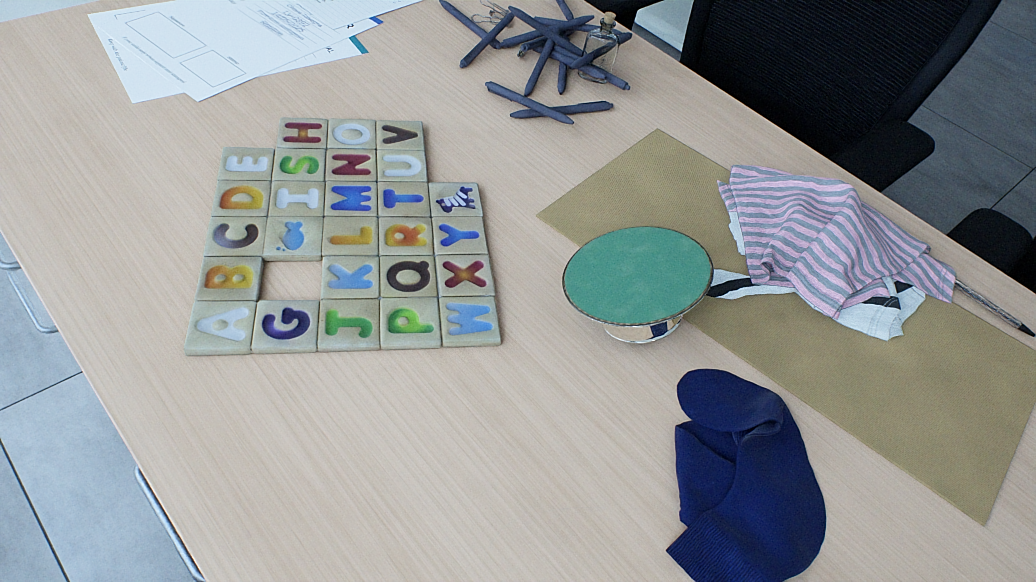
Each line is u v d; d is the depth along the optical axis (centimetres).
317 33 96.5
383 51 96.1
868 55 129.0
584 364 66.5
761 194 83.2
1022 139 245.8
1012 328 77.1
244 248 69.1
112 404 57.8
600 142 89.2
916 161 111.2
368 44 96.7
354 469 56.8
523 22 105.9
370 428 59.4
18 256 66.1
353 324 65.3
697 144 91.6
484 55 98.7
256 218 71.9
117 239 69.0
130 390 58.8
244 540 52.2
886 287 74.7
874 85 129.4
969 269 82.5
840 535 58.6
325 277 68.1
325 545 52.7
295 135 81.0
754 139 94.0
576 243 76.6
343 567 51.8
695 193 84.6
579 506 57.3
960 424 67.4
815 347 71.3
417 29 100.8
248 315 64.1
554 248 75.9
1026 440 67.5
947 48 118.1
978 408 68.9
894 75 126.3
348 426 59.2
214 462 55.7
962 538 59.9
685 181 85.9
